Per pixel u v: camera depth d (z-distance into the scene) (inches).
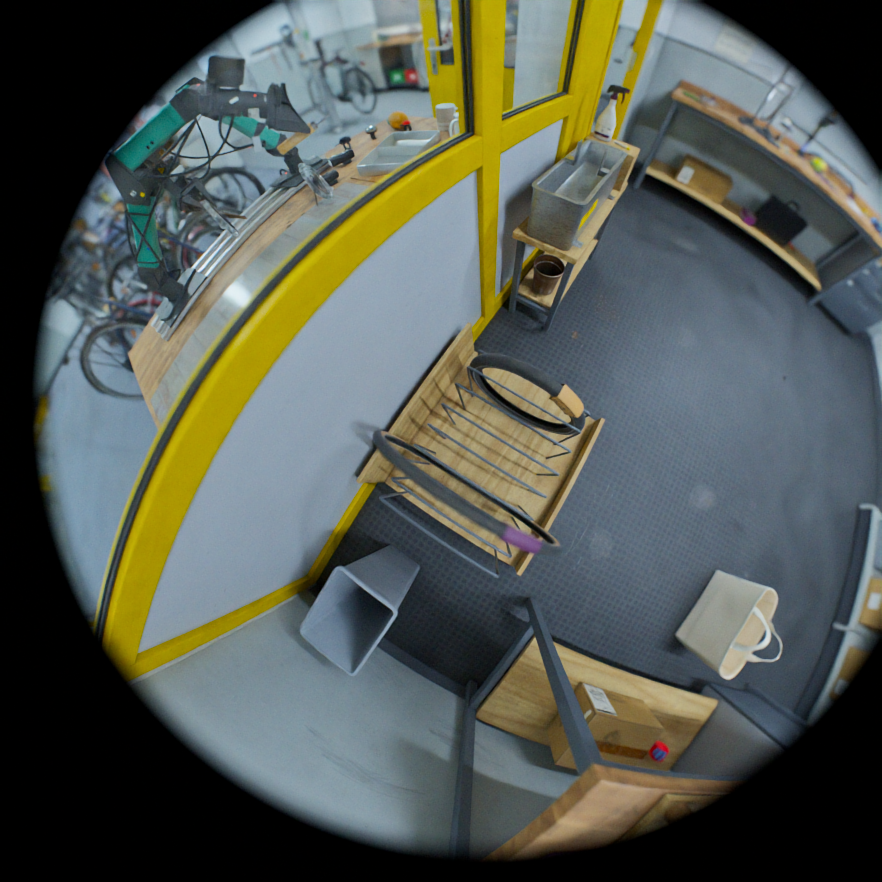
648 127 62.53
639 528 42.35
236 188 84.11
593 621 37.53
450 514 41.78
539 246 34.02
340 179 25.62
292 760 10.65
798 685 26.48
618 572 40.11
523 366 28.32
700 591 37.92
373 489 44.68
